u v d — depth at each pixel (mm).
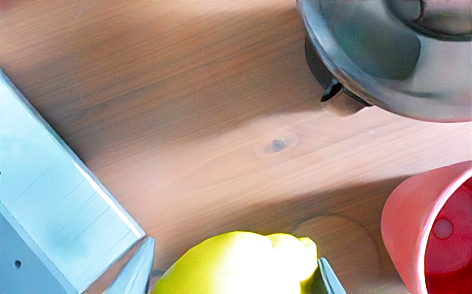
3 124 281
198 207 287
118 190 290
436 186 198
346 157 283
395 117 282
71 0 295
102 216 276
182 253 287
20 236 268
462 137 280
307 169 284
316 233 283
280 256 127
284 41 287
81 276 276
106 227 276
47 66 294
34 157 279
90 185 277
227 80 288
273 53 287
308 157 284
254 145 286
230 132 287
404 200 232
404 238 206
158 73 291
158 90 290
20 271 268
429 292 243
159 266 287
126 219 277
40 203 278
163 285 126
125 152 290
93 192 277
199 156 288
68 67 294
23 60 295
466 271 266
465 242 270
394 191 273
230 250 124
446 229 268
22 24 296
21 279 267
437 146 281
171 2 292
